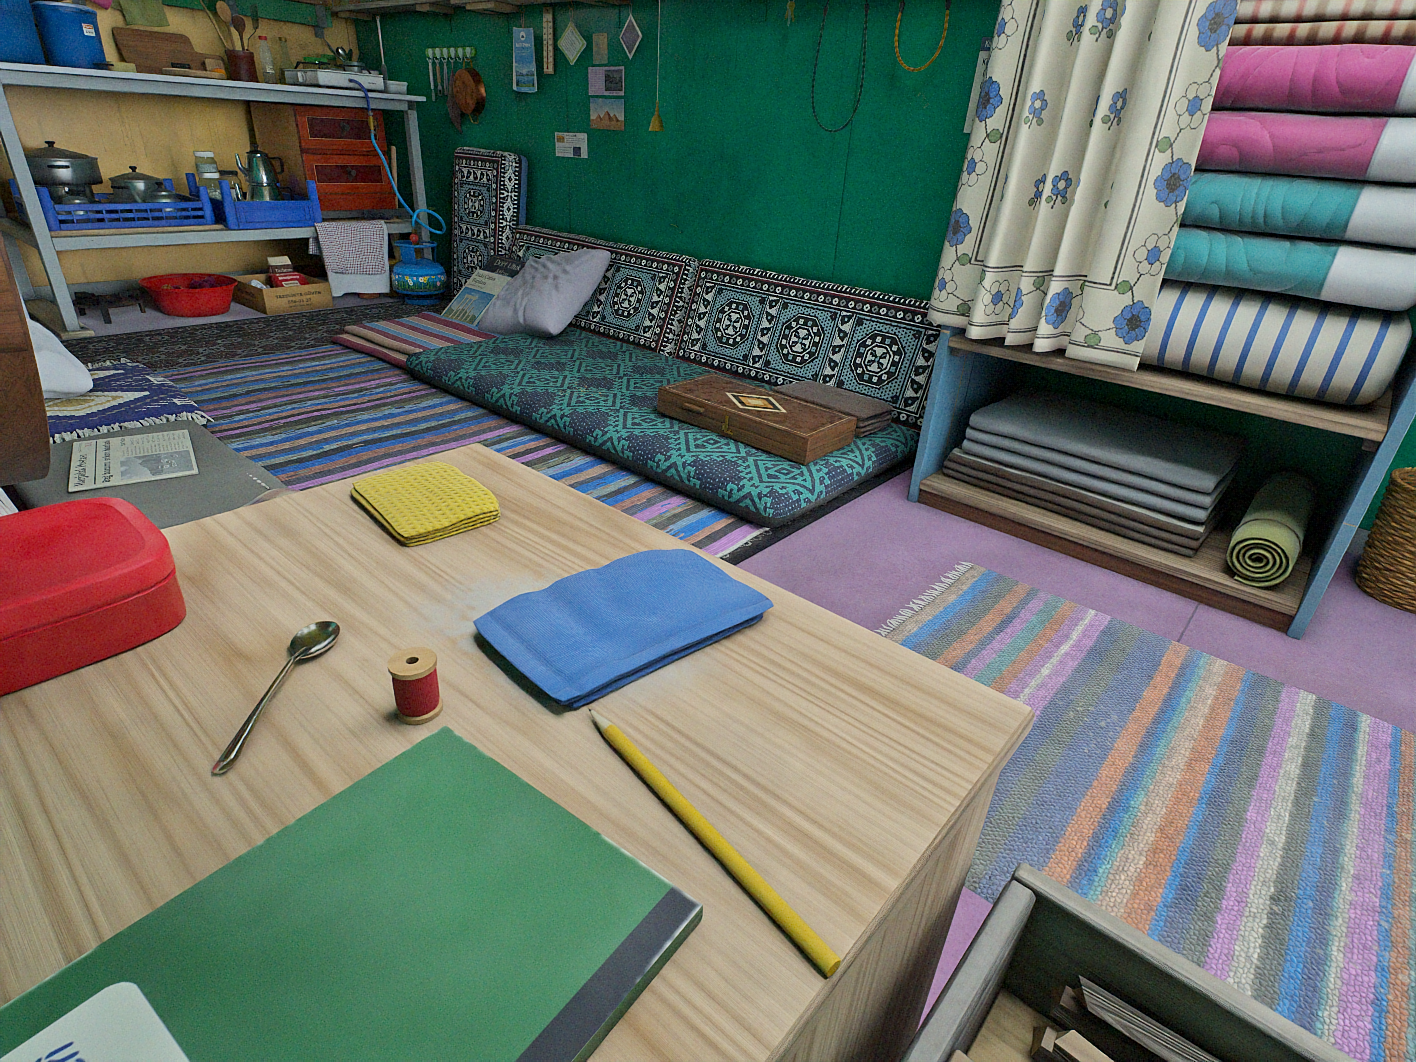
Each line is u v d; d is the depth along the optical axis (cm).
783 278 233.3
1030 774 103.7
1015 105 140.5
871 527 168.6
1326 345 124.6
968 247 153.6
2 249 50.7
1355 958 82.0
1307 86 115.7
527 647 40.1
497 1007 23.8
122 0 291.8
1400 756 111.1
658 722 37.1
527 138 305.9
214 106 328.7
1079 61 126.8
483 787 31.7
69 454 159.8
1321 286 122.6
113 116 304.9
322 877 27.5
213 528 51.5
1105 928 39.9
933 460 180.8
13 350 53.3
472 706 37.3
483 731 35.8
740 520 165.8
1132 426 171.8
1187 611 144.5
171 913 26.0
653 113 260.7
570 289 261.6
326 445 189.9
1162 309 137.9
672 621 42.4
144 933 25.3
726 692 39.4
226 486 149.6
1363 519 168.2
